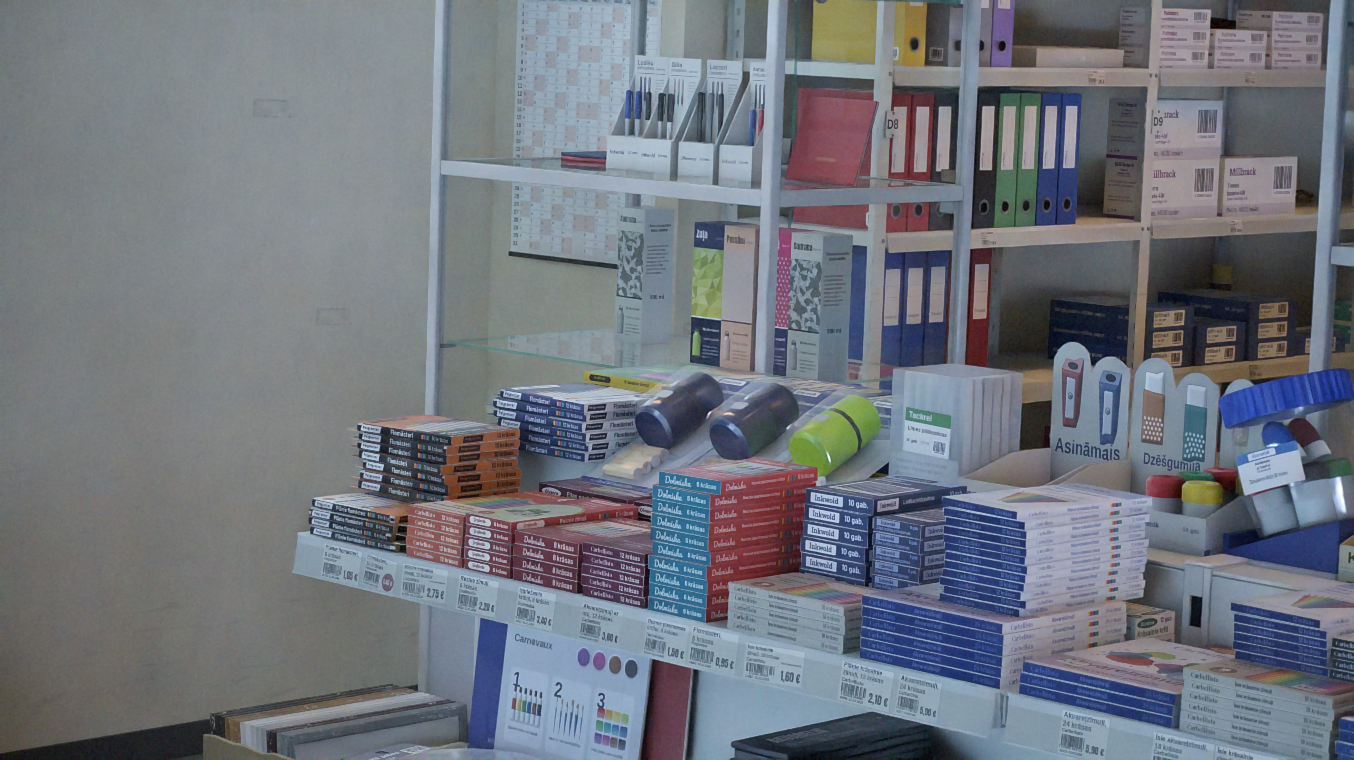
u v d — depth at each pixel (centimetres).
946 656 299.3
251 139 767.9
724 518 320.8
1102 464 340.4
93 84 735.0
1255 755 274.8
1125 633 309.2
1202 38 837.1
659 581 324.8
